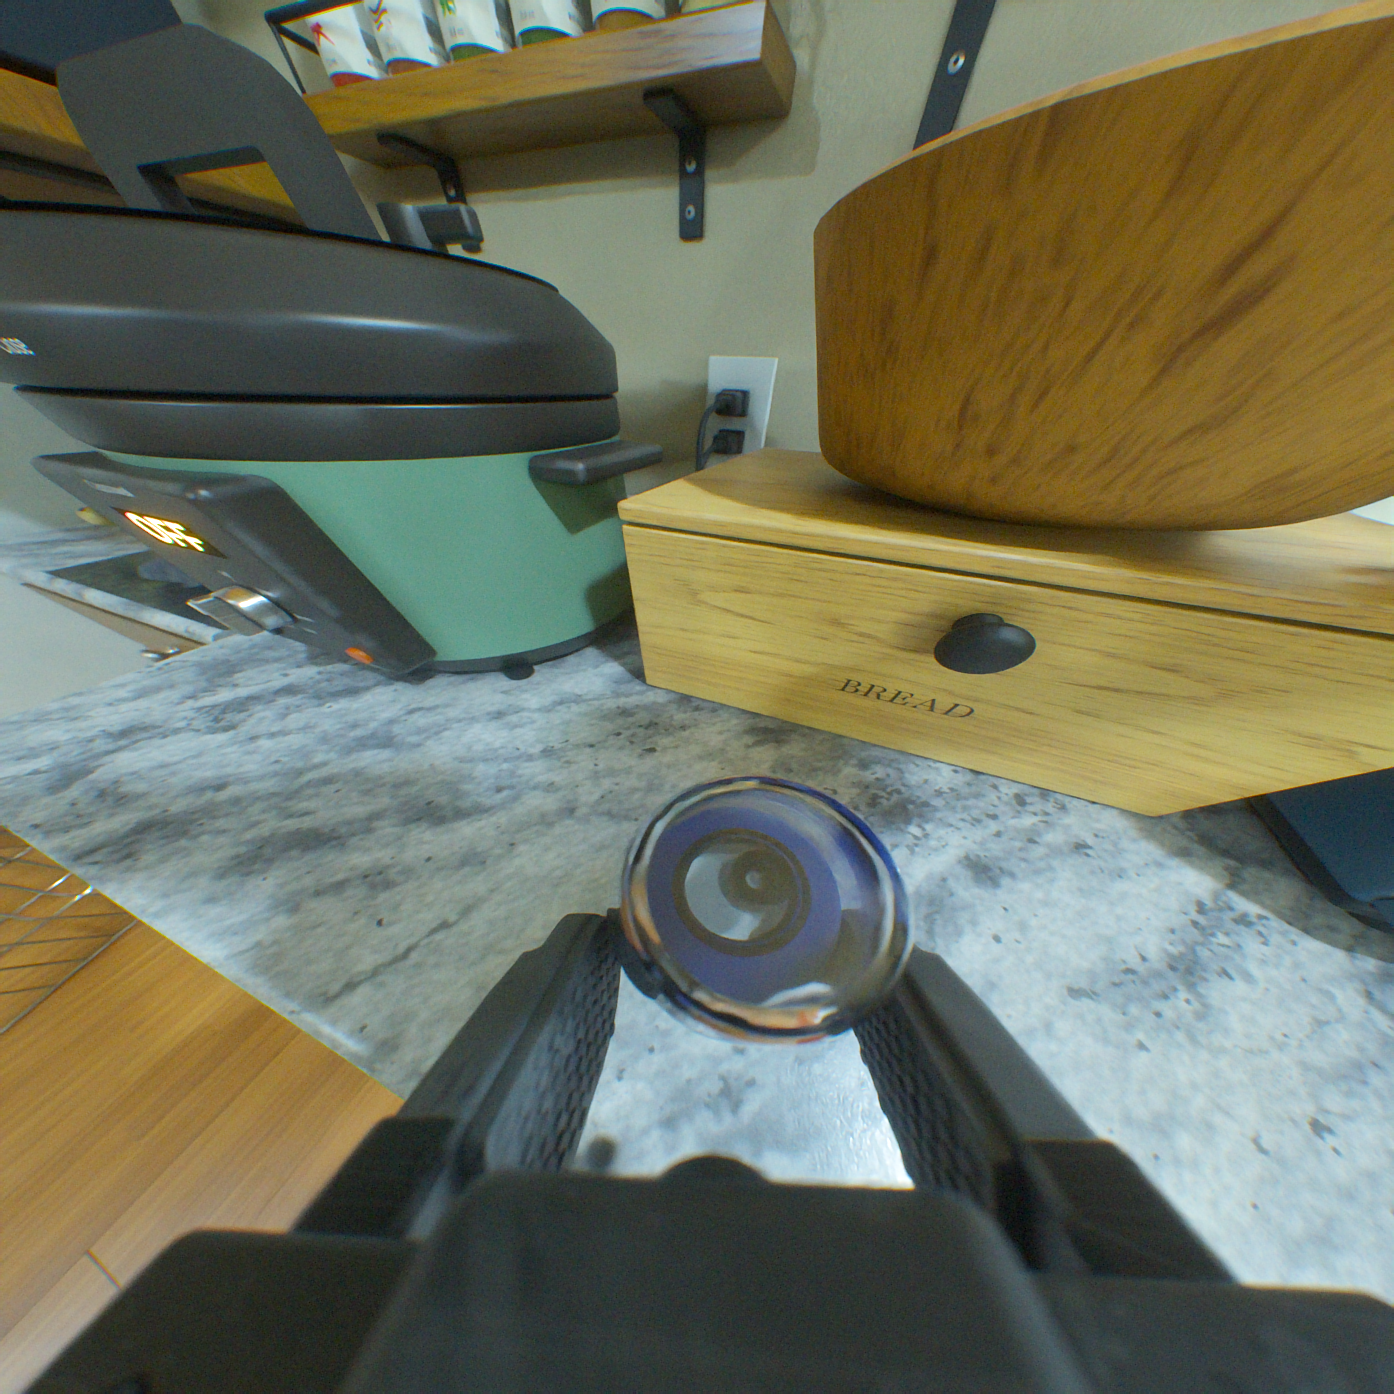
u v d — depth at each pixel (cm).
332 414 15.2
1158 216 7.3
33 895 87.7
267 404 14.5
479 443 18.1
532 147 27.8
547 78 22.2
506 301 16.2
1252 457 9.9
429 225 20.0
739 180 26.3
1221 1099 14.4
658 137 26.0
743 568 18.6
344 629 22.2
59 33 22.2
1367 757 15.6
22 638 60.3
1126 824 23.5
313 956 17.0
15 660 60.6
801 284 29.3
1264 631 13.1
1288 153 6.2
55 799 22.6
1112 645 15.4
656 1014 15.9
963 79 20.7
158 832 21.3
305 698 30.0
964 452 12.5
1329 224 6.6
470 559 22.3
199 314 12.2
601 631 34.7
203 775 24.2
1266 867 21.6
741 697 28.6
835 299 13.0
